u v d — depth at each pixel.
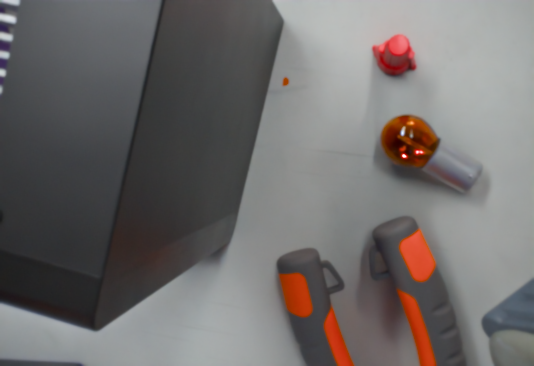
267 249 0.281
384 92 0.268
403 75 0.267
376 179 0.271
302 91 0.274
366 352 0.276
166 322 0.291
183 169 0.174
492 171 0.263
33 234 0.135
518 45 0.258
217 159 0.212
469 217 0.265
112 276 0.139
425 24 0.264
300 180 0.277
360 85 0.270
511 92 0.260
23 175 0.135
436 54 0.264
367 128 0.271
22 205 0.136
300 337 0.255
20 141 0.135
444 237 0.267
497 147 0.262
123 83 0.130
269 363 0.284
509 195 0.262
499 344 0.075
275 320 0.282
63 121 0.133
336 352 0.252
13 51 0.134
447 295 0.248
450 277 0.268
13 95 0.134
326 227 0.276
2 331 0.306
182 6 0.139
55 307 0.136
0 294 0.138
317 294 0.249
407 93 0.267
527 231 0.262
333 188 0.274
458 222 0.266
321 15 0.271
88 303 0.134
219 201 0.233
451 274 0.268
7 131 0.135
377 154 0.270
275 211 0.279
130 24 0.129
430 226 0.268
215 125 0.197
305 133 0.275
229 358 0.287
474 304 0.267
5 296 0.138
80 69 0.132
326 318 0.251
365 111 0.270
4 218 0.136
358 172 0.272
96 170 0.132
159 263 0.174
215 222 0.236
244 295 0.284
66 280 0.135
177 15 0.138
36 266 0.136
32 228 0.135
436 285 0.244
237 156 0.246
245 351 0.285
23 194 0.135
